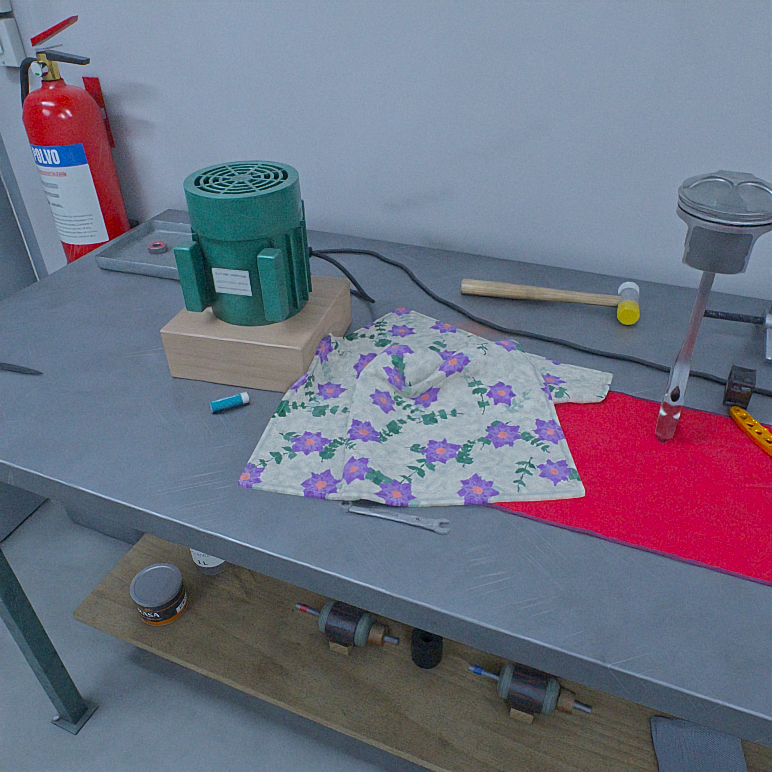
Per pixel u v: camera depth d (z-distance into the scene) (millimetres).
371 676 1260
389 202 1238
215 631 1346
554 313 1041
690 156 1000
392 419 823
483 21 1008
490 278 1142
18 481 794
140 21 1231
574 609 604
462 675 1258
